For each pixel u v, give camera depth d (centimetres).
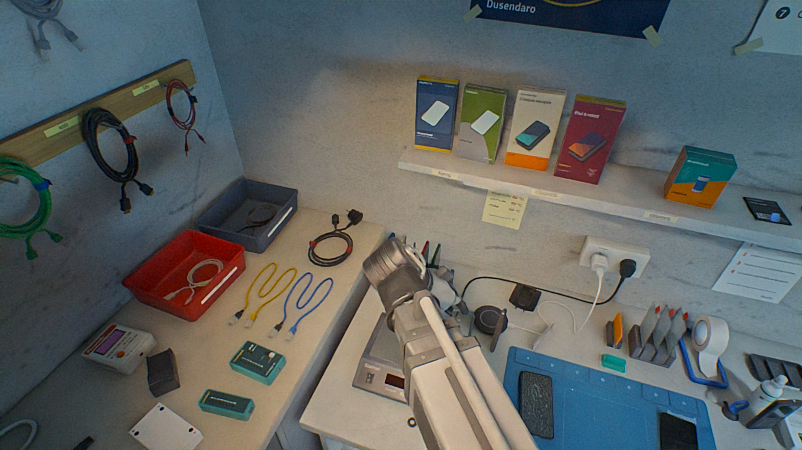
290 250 118.1
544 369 101.7
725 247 99.1
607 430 91.1
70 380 86.6
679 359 105.5
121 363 86.4
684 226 83.1
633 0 75.4
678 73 80.3
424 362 48.5
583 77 86.1
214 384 86.7
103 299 96.6
